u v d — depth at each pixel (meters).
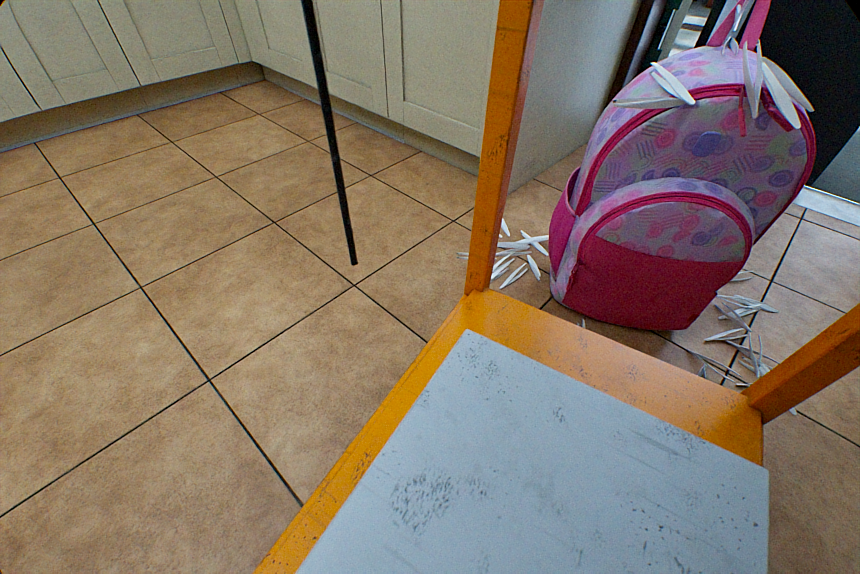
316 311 0.780
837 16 0.822
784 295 0.817
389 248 0.916
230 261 0.882
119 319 0.762
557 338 0.465
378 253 0.903
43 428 0.608
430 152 1.229
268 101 1.542
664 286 0.636
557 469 0.264
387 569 0.224
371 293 0.815
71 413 0.625
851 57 0.864
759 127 0.484
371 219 0.995
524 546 0.232
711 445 0.275
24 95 1.169
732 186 0.545
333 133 0.226
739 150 0.507
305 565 0.225
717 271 0.594
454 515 0.244
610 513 0.245
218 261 0.882
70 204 1.036
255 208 1.029
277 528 0.514
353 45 1.129
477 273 0.498
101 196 1.064
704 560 0.228
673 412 0.400
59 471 0.563
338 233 0.955
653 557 0.229
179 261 0.881
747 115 0.479
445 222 0.988
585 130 1.238
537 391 0.305
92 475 0.560
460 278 0.847
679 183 0.548
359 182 1.120
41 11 1.103
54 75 1.200
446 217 1.005
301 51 1.310
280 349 0.715
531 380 0.312
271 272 0.857
